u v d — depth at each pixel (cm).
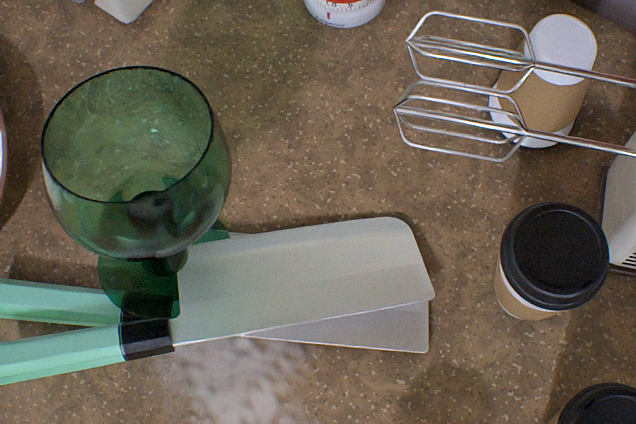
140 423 53.9
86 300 54.7
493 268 56.1
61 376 55.3
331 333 54.3
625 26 61.6
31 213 59.5
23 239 58.8
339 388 54.0
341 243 56.1
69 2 65.6
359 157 59.4
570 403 43.4
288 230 56.9
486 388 53.4
